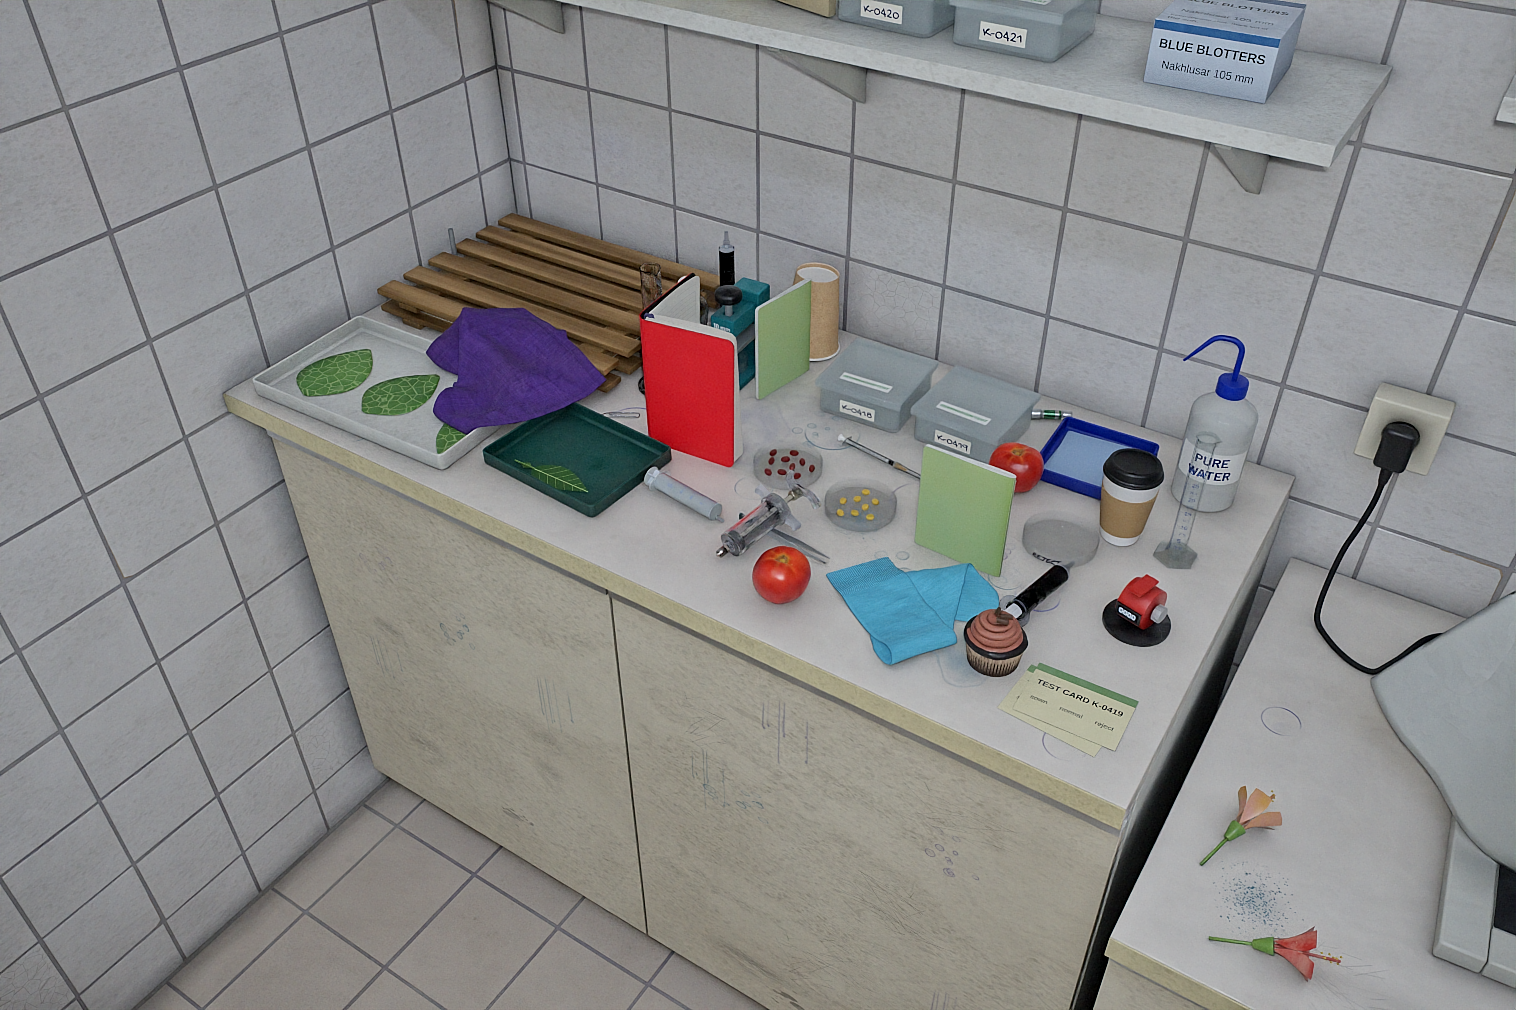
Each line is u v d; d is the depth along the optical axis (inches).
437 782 81.23
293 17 61.87
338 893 82.55
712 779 61.75
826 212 67.11
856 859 58.40
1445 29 46.70
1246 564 54.95
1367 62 48.52
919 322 67.62
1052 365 64.36
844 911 61.54
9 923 66.12
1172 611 52.62
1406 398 53.99
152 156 58.05
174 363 62.89
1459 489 55.93
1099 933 53.88
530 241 75.59
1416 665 47.34
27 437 57.58
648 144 71.50
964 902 55.41
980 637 48.92
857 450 61.70
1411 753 52.58
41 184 54.12
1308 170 52.15
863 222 66.12
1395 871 48.03
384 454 61.52
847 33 51.36
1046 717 47.95
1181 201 55.90
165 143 58.38
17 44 51.32
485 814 79.70
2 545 58.43
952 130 60.29
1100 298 60.76
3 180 52.71
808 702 53.82
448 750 77.53
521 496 58.87
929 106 60.28
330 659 80.39
